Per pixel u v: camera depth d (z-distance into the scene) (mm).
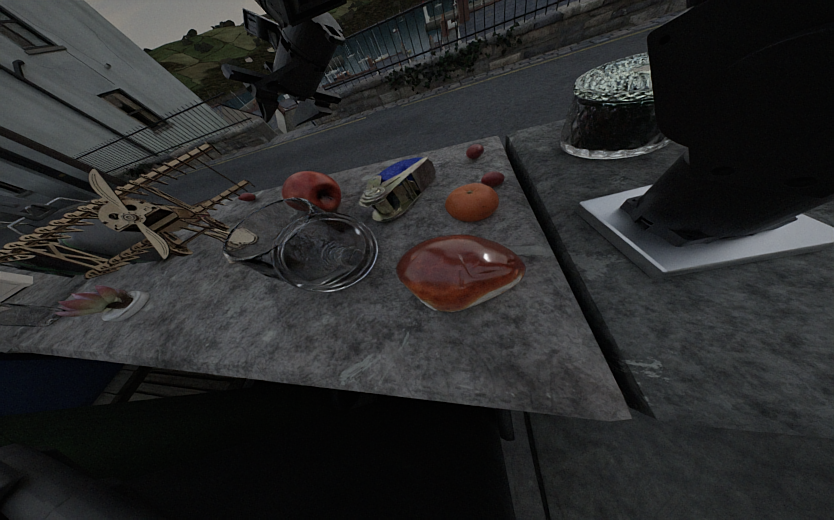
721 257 124
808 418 93
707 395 104
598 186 200
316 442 367
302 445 353
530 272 168
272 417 594
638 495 585
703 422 103
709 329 119
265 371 184
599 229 168
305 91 311
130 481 239
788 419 95
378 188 237
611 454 642
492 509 243
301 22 223
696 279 135
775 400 98
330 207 282
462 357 145
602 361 127
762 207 99
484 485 283
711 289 129
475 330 153
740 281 128
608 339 140
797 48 59
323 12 227
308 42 250
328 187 267
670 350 118
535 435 713
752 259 122
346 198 322
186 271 326
